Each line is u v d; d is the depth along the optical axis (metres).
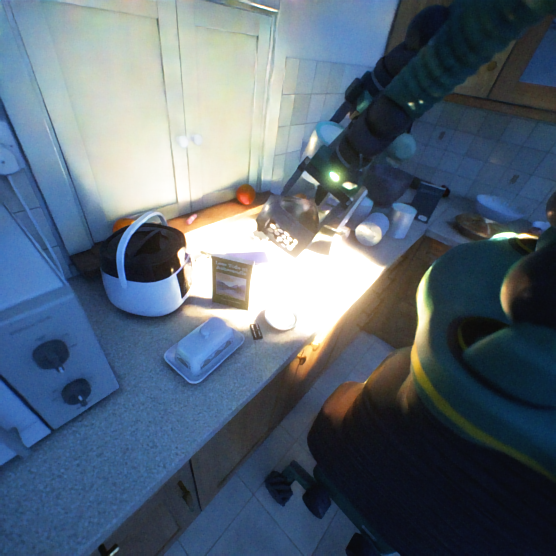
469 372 0.322
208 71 0.812
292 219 0.594
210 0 0.714
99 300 0.751
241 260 0.690
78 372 0.466
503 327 0.385
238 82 0.902
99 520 0.422
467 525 0.567
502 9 0.276
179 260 0.663
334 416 0.880
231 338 0.660
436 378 0.344
